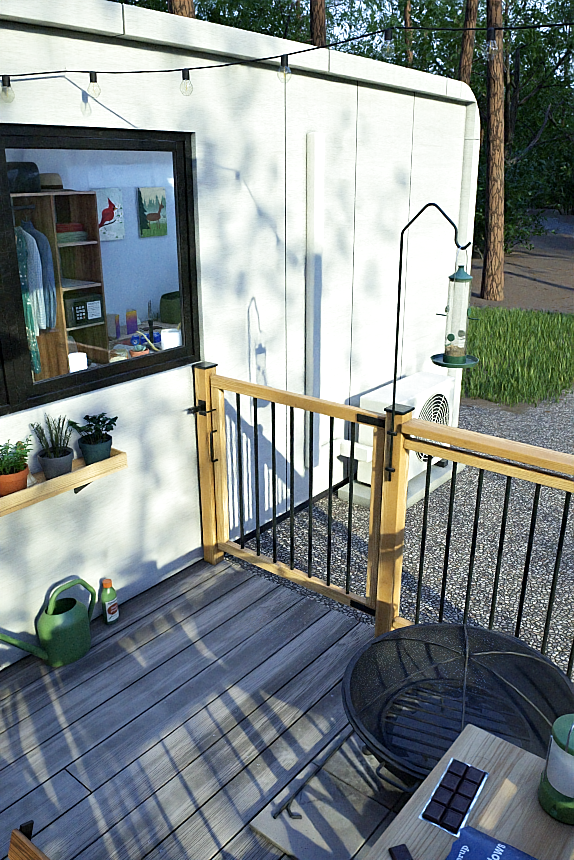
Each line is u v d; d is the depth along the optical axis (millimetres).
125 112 2501
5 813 1993
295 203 3357
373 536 2663
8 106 2158
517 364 6853
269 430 3588
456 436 2291
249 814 2002
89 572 2848
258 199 3149
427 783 1147
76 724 2342
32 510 2567
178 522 3203
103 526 2854
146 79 2538
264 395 2830
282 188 3260
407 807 1102
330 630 2845
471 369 6716
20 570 2580
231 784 2106
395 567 2630
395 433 2431
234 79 2874
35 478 2474
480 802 1108
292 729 2325
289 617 2932
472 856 962
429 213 4397
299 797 2036
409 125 3996
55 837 1920
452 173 4523
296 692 2497
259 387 2837
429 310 4677
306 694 2487
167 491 3103
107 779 2121
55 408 2551
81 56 2313
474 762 1188
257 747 2249
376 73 3525
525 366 6731
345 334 3944
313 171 3338
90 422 2581
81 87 2340
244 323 3260
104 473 2546
